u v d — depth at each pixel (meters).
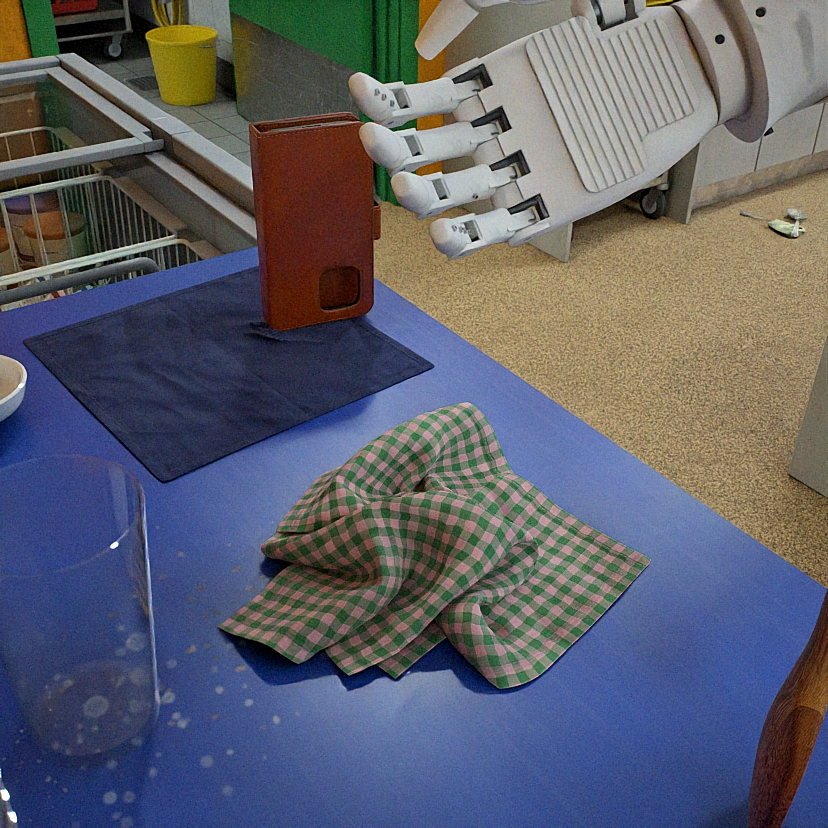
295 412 0.688
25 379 0.668
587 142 0.416
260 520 0.596
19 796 0.440
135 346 0.759
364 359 0.748
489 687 0.494
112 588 0.547
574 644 0.518
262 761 0.457
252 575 0.557
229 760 0.457
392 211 3.267
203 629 0.523
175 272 0.865
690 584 0.556
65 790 0.443
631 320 2.681
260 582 0.552
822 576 1.873
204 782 0.447
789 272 2.935
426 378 0.729
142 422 0.676
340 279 0.798
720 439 2.233
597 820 0.434
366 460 0.590
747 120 0.433
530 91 0.420
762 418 2.304
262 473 0.633
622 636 0.523
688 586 0.554
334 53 3.250
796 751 0.364
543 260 2.979
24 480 0.624
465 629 0.500
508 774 0.453
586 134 0.415
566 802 0.441
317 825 0.430
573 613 0.535
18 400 0.660
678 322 2.676
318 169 0.720
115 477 0.628
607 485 0.628
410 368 0.738
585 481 0.631
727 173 3.242
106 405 0.692
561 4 2.647
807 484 2.093
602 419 2.292
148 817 0.432
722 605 0.543
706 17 0.405
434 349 0.763
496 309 2.722
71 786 0.445
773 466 2.153
